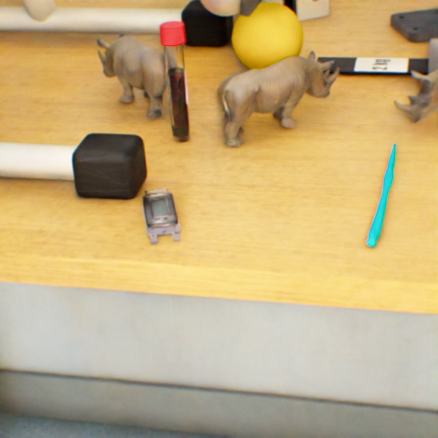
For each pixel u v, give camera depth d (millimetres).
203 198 772
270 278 677
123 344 1574
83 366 1616
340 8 1153
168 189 788
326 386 1530
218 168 815
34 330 1599
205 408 1590
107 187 767
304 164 812
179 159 833
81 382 1618
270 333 1502
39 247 721
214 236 721
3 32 1145
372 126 869
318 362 1510
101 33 1123
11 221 757
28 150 785
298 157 824
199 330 1528
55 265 711
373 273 667
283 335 1498
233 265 685
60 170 778
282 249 700
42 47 1093
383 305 669
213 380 1572
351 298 671
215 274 685
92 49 1079
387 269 670
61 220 754
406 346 1461
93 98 959
